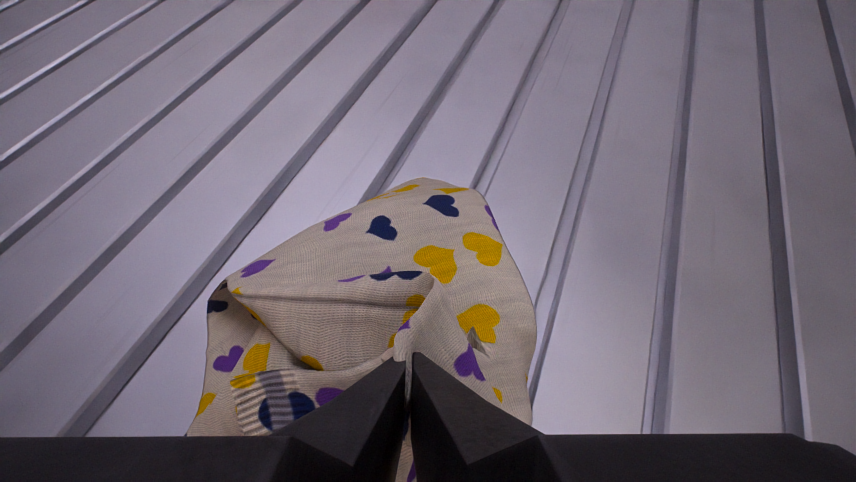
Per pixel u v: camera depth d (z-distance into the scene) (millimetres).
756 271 186
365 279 102
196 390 154
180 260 185
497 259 126
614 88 261
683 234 198
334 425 55
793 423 156
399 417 80
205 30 292
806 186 216
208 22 298
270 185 212
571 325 171
